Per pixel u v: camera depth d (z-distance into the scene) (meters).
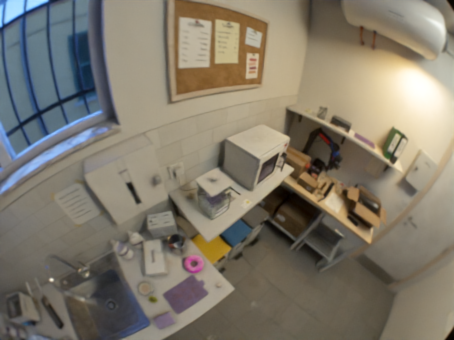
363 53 0.661
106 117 0.534
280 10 0.618
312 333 0.813
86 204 0.518
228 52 0.606
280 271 1.434
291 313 1.046
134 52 0.385
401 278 0.723
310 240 1.468
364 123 0.933
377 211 0.908
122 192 0.519
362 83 0.801
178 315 0.519
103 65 0.408
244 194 0.881
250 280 1.374
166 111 0.607
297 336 0.827
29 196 0.291
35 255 0.335
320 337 0.748
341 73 0.905
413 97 0.468
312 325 0.888
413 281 0.538
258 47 0.691
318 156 1.439
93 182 0.414
